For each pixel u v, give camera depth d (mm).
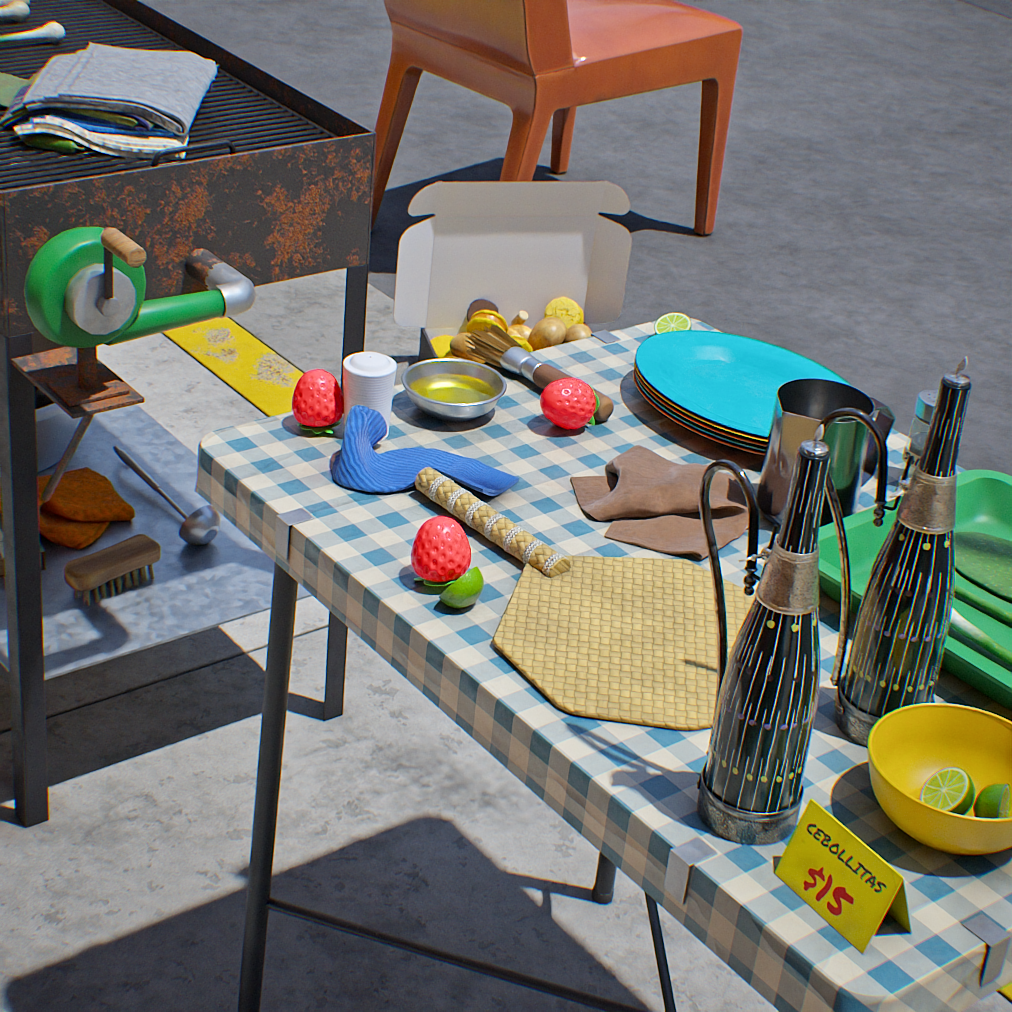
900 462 1873
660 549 1683
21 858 2426
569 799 1425
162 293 2243
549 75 3923
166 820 2514
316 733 2703
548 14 3850
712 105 4320
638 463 1784
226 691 2771
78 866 2422
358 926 2016
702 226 4469
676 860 1332
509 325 3764
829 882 1288
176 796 2558
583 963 2350
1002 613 1624
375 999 2267
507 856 2511
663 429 1890
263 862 2005
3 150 2248
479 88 4031
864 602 1432
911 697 1438
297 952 2324
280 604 1847
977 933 1287
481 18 3906
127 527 2716
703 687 1501
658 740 1446
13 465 2223
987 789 1356
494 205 3610
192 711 2723
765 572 1278
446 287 3685
